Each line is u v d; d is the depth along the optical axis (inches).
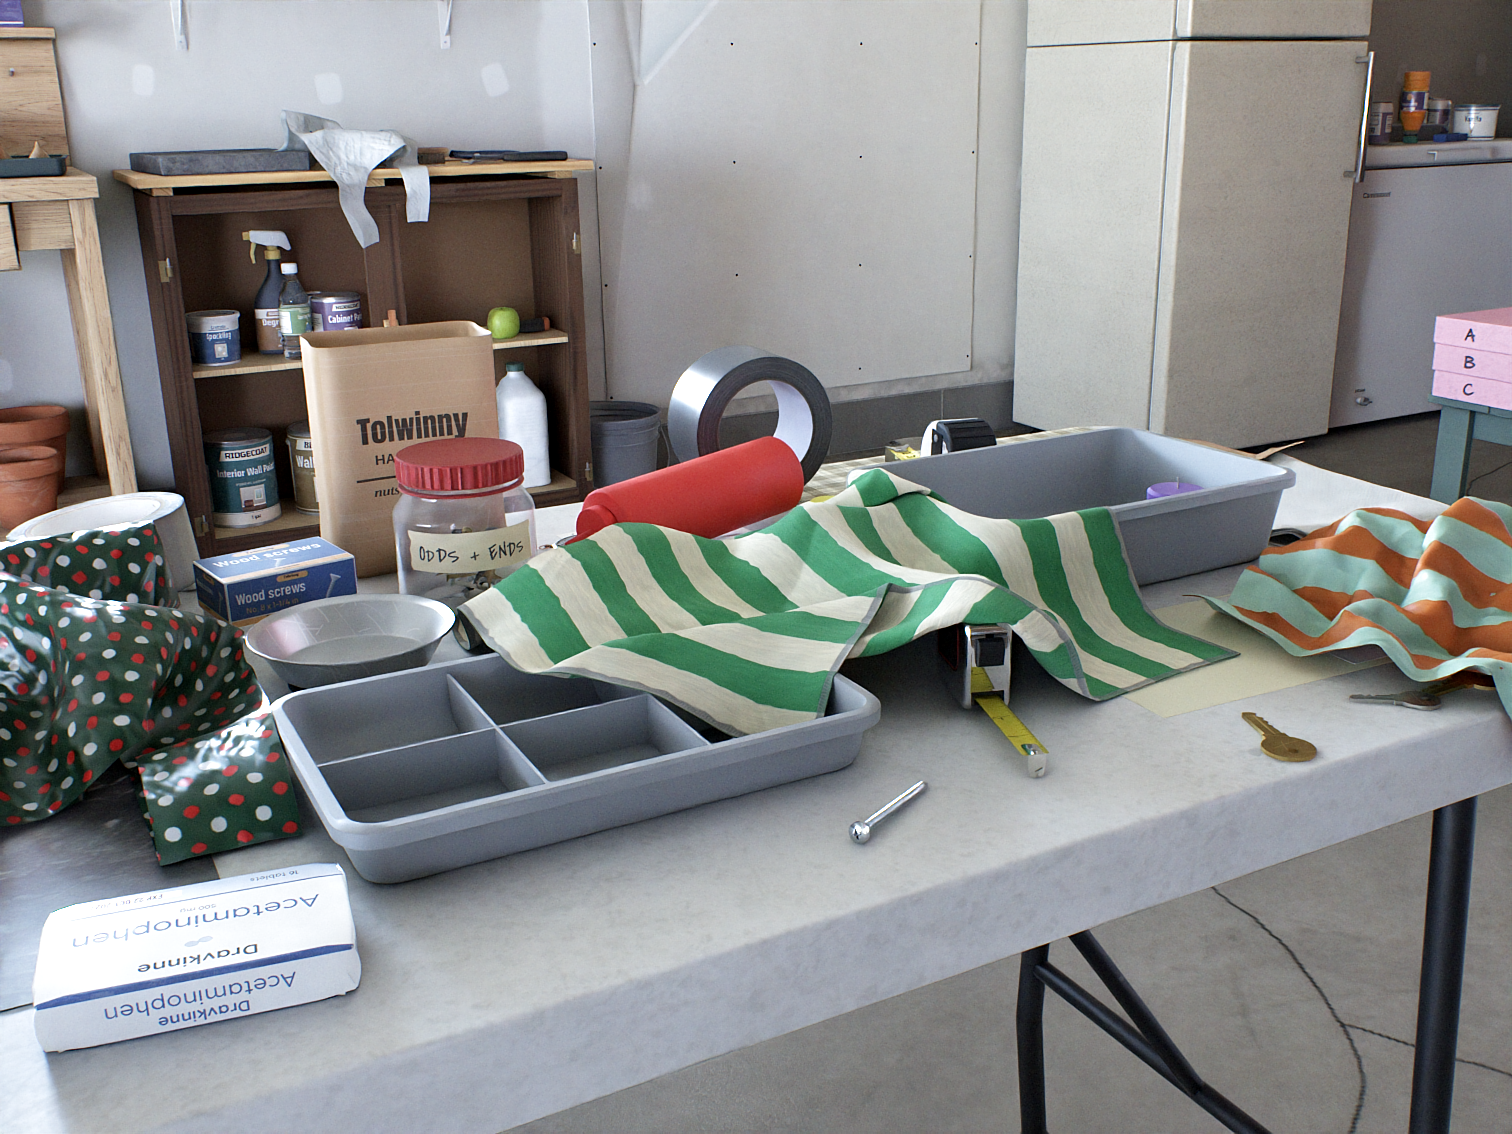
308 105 135.29
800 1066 64.98
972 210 172.65
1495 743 29.04
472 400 37.74
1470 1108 61.65
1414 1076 38.83
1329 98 157.92
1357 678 30.54
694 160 154.44
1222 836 25.82
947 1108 62.16
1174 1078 47.71
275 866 23.79
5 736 26.94
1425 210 174.29
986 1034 66.96
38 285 128.71
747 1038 21.86
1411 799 28.21
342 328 128.78
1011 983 70.73
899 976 23.00
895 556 33.72
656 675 27.88
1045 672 31.11
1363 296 173.15
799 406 44.43
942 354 176.06
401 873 22.94
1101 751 27.40
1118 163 158.41
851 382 171.00
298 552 35.37
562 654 29.35
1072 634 32.38
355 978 20.32
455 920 22.15
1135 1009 44.29
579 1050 20.46
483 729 26.12
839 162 162.63
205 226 129.62
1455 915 37.08
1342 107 159.17
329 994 20.23
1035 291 174.06
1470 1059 64.72
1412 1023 67.25
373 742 27.85
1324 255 163.80
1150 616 33.72
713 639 28.87
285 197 121.04
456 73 140.81
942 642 30.31
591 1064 20.62
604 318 154.34
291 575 34.17
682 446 43.80
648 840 24.42
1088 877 24.46
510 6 141.55
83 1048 19.27
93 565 31.51
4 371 129.21
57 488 118.02
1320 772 26.67
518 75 143.66
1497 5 205.50
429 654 30.65
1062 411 173.25
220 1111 18.15
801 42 156.66
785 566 33.06
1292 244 161.03
